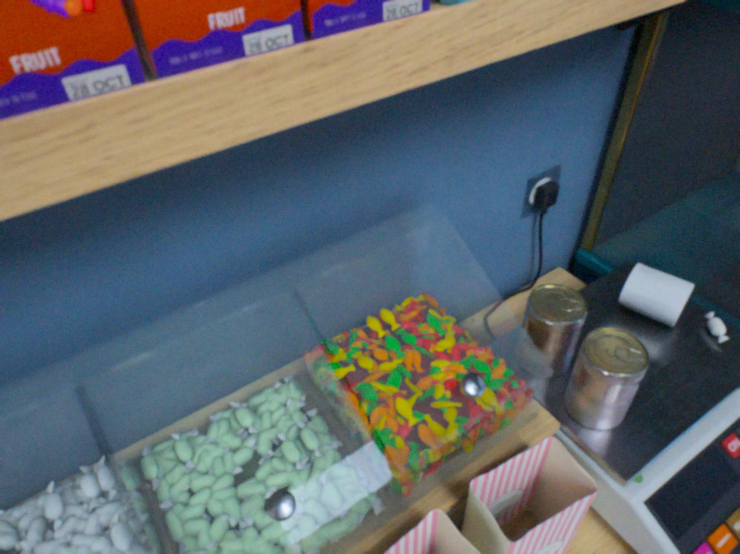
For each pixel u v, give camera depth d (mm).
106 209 489
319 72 290
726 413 695
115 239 510
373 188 663
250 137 288
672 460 649
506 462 573
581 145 872
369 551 558
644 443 652
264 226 600
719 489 642
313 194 615
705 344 762
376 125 611
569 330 663
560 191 913
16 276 476
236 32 297
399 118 624
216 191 542
